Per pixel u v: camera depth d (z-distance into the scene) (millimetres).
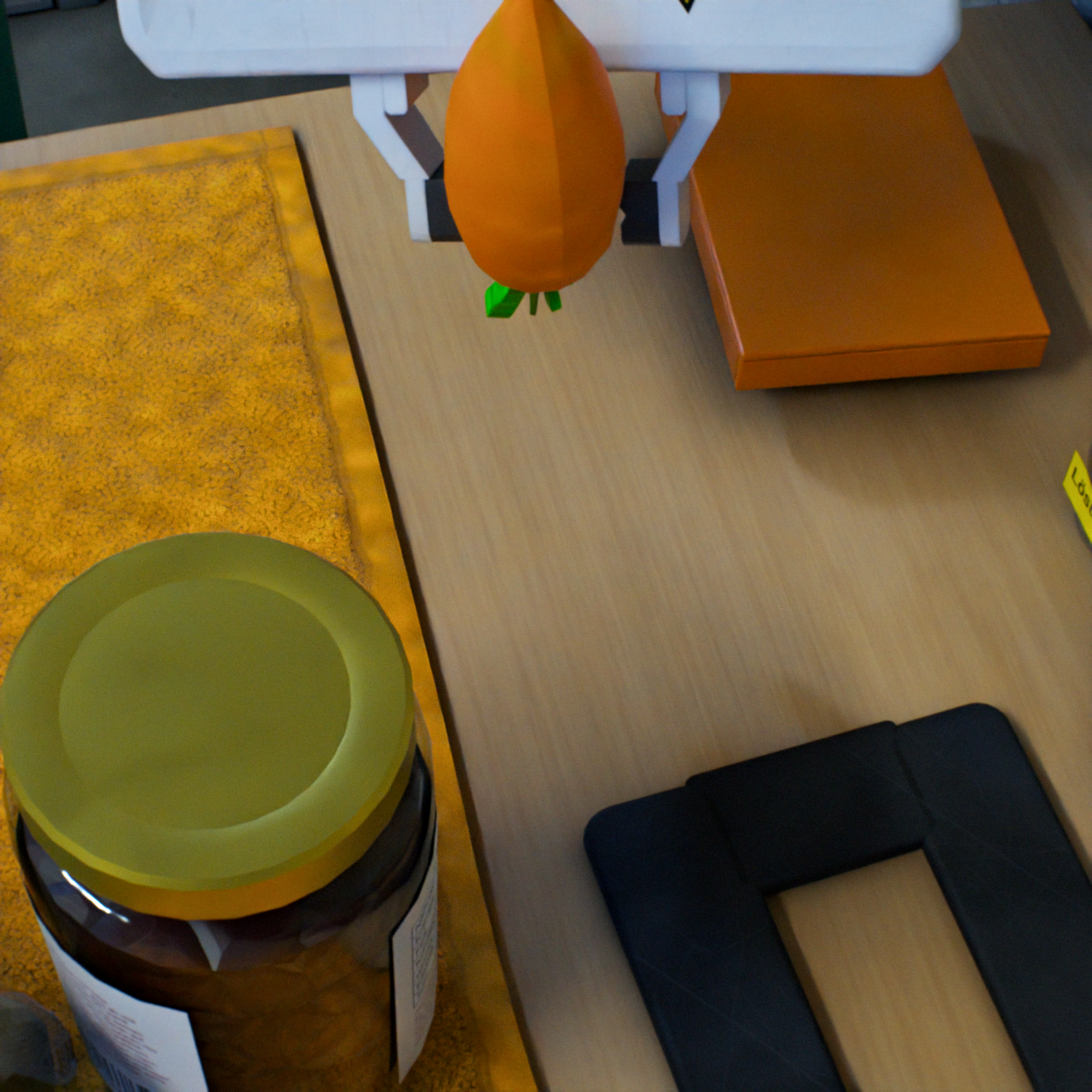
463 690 551
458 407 607
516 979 503
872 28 454
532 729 545
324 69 487
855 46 457
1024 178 676
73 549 567
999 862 519
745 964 500
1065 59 714
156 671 379
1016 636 568
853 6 453
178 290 624
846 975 507
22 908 503
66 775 365
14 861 510
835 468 600
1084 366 628
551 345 623
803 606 571
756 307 594
